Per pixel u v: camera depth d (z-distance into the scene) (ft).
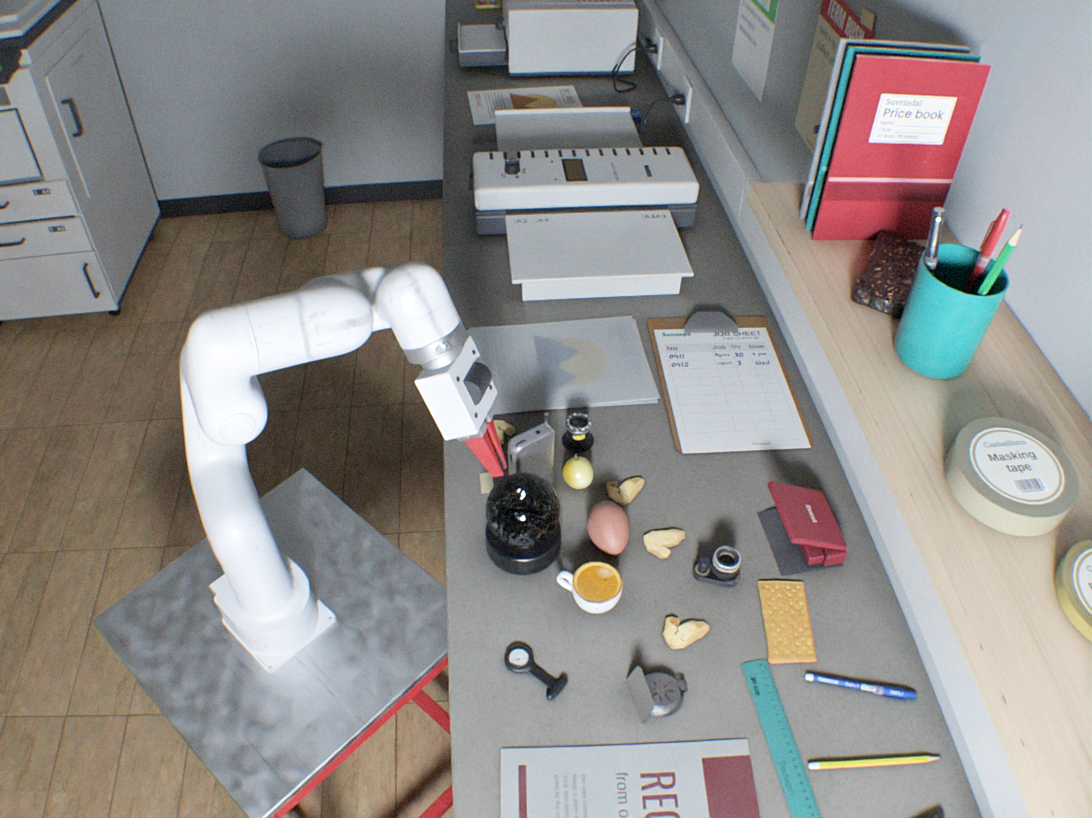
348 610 3.995
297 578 3.827
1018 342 2.513
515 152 5.569
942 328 2.232
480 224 5.388
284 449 8.048
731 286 5.178
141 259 10.308
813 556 3.641
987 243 2.216
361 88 10.082
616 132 6.280
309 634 3.839
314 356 2.860
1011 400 2.320
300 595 3.763
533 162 5.473
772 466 4.127
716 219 5.731
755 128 5.052
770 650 3.388
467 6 8.814
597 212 5.408
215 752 3.446
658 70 7.512
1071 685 1.675
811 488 4.031
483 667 3.321
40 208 8.089
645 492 3.991
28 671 6.216
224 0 9.014
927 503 2.040
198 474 3.405
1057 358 2.421
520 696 3.236
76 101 8.062
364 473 7.864
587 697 3.241
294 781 3.379
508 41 7.109
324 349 2.847
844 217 2.809
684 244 5.493
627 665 3.345
